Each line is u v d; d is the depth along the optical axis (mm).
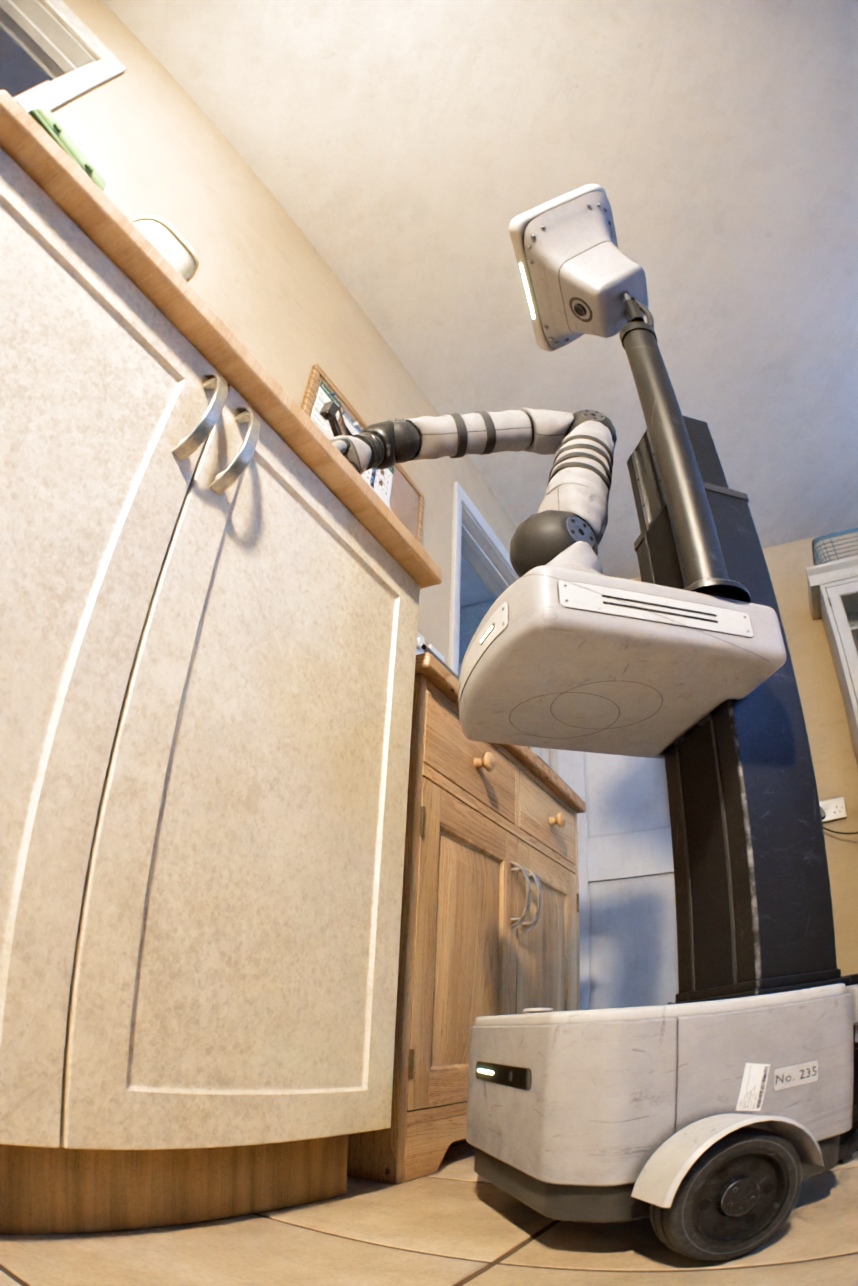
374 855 803
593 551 911
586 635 675
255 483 757
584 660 714
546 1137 468
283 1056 574
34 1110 336
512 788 1330
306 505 837
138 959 473
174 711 575
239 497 726
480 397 2511
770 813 717
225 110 1512
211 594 658
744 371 2291
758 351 2203
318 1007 640
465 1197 641
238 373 729
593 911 2528
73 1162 380
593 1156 437
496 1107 589
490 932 1111
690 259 1919
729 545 923
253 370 731
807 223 1716
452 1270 390
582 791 2789
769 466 2694
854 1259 278
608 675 739
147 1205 415
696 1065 480
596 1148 440
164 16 1195
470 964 1023
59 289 525
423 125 1586
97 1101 383
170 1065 460
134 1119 403
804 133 1435
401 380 2342
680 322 2144
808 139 1449
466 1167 817
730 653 698
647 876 2510
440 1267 398
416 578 1054
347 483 883
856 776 2458
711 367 2296
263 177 1730
